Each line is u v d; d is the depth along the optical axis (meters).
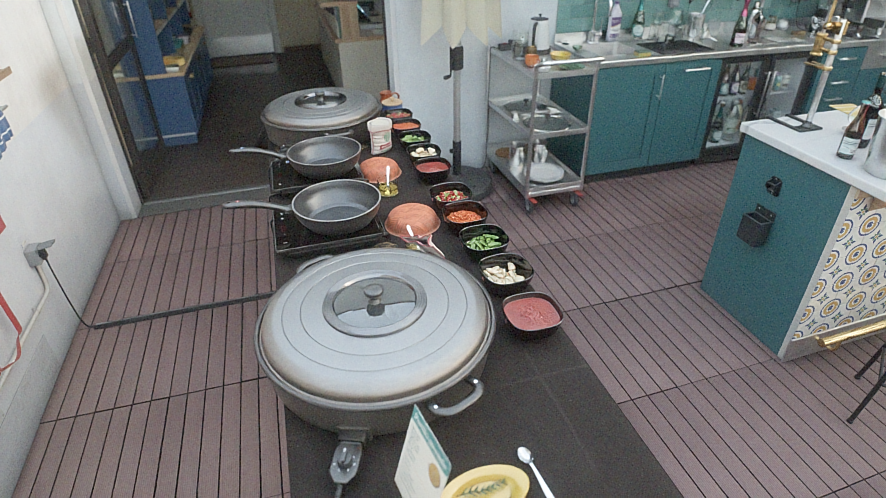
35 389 2.173
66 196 2.796
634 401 2.213
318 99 2.655
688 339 2.519
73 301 2.673
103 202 3.314
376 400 1.116
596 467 1.126
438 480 0.939
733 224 2.543
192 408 2.212
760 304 2.461
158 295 2.859
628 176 3.990
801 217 2.173
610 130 3.654
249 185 3.961
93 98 3.136
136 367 2.412
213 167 4.245
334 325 1.248
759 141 2.313
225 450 2.039
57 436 2.091
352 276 1.410
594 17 3.725
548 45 3.504
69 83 3.062
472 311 1.308
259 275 3.004
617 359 2.418
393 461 1.147
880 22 3.974
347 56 4.741
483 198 3.734
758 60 3.729
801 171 2.136
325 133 2.454
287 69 6.715
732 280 2.609
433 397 1.138
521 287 1.588
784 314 2.336
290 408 1.227
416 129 2.635
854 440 2.019
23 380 2.097
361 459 1.113
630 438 1.185
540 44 3.469
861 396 2.201
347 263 1.483
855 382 2.266
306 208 1.906
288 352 1.197
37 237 2.418
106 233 3.278
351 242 1.806
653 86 3.563
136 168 3.678
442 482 0.926
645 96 3.593
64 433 2.103
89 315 2.724
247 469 1.969
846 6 3.986
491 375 1.352
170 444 2.062
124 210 3.539
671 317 2.653
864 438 2.025
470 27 3.108
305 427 1.224
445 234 1.922
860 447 1.992
